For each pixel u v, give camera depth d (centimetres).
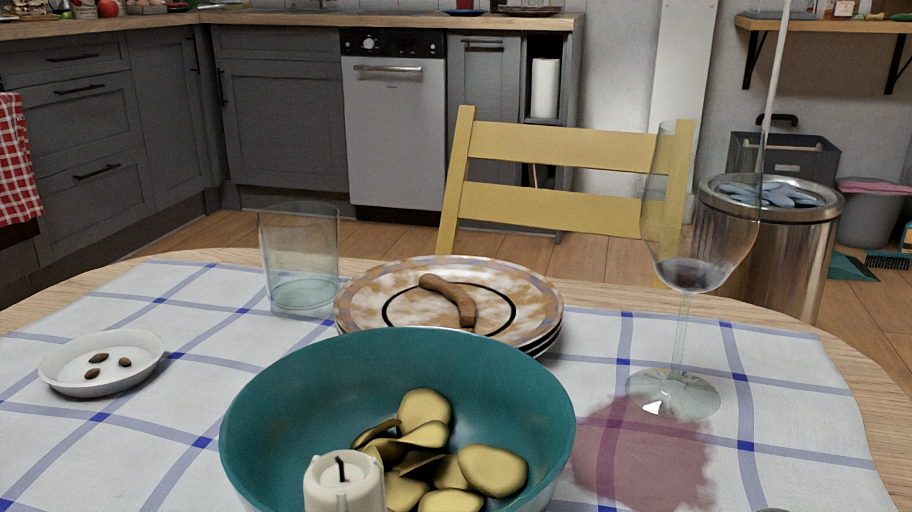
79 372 52.3
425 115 276.7
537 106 272.5
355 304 58.0
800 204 145.1
